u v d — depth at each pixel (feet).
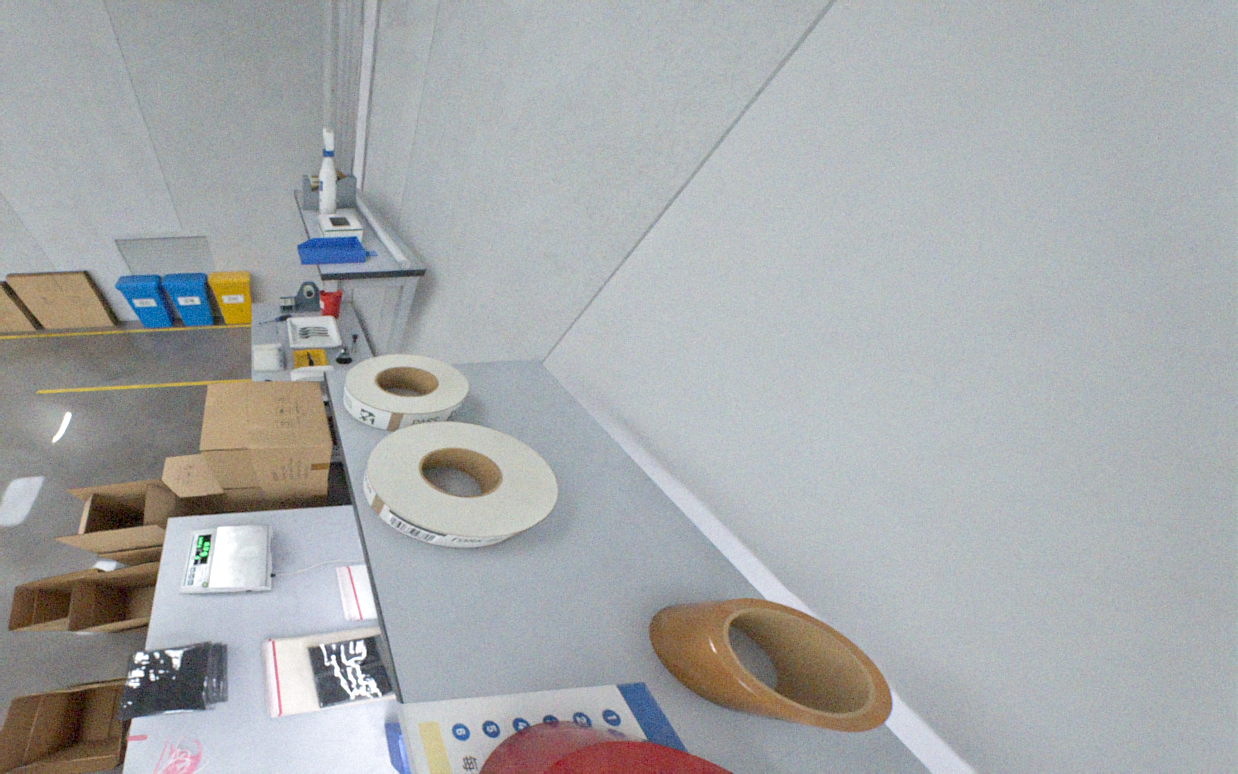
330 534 3.346
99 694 3.893
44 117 6.798
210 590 2.815
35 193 7.893
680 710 0.786
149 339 10.195
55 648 4.850
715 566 1.003
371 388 1.353
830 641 0.745
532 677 0.831
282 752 2.300
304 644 2.586
